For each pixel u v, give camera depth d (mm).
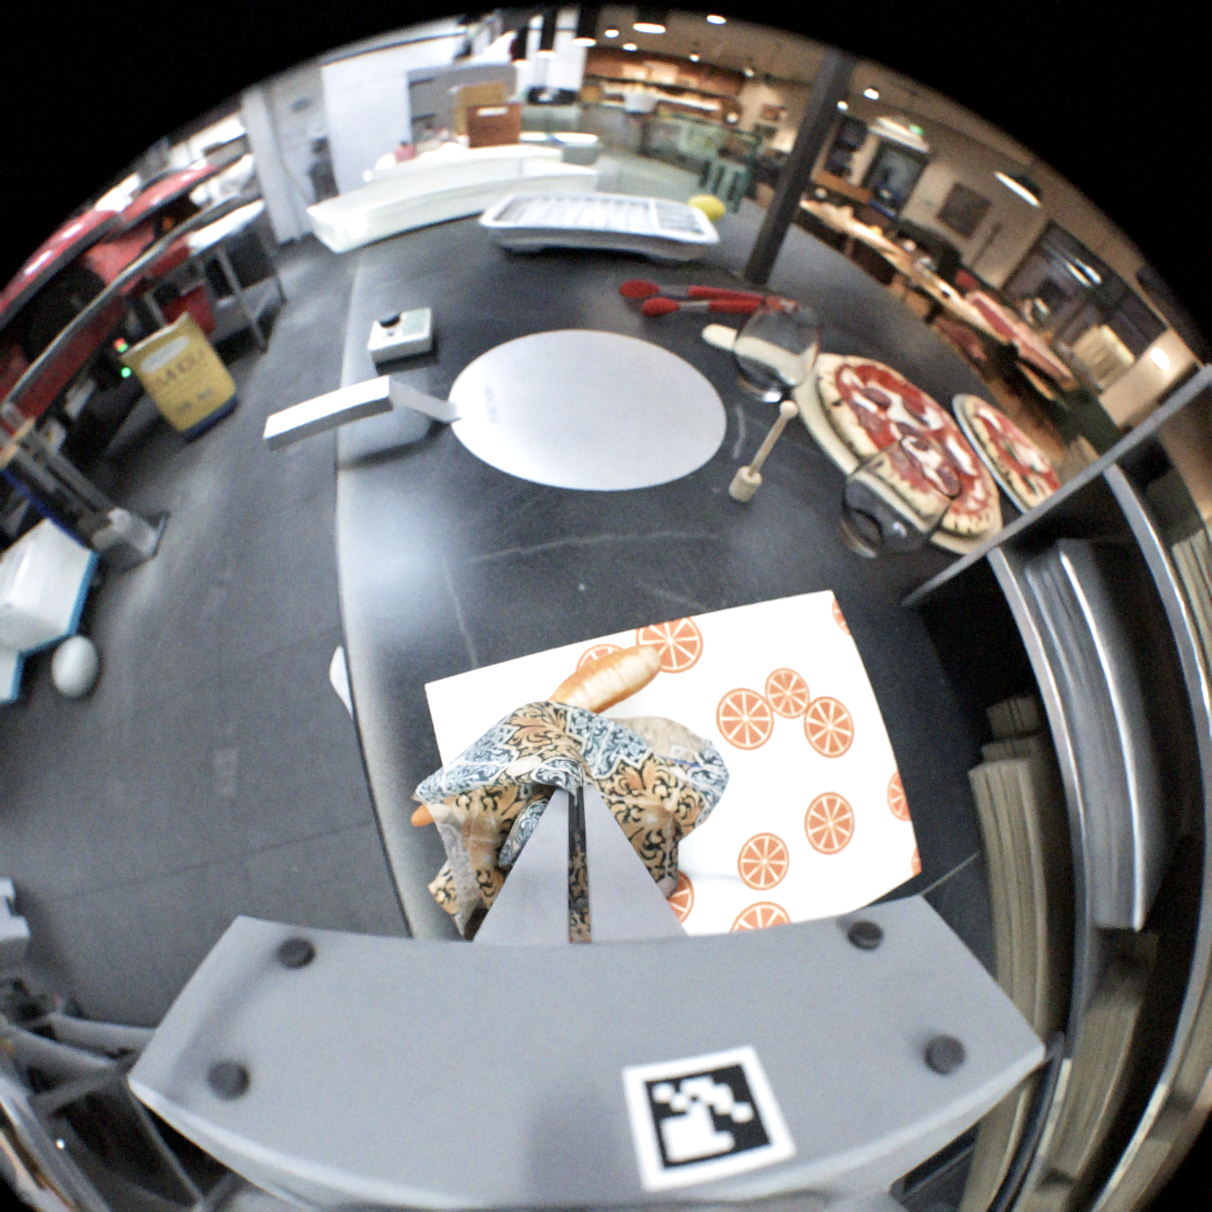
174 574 1214
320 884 1094
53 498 793
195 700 1146
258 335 1344
